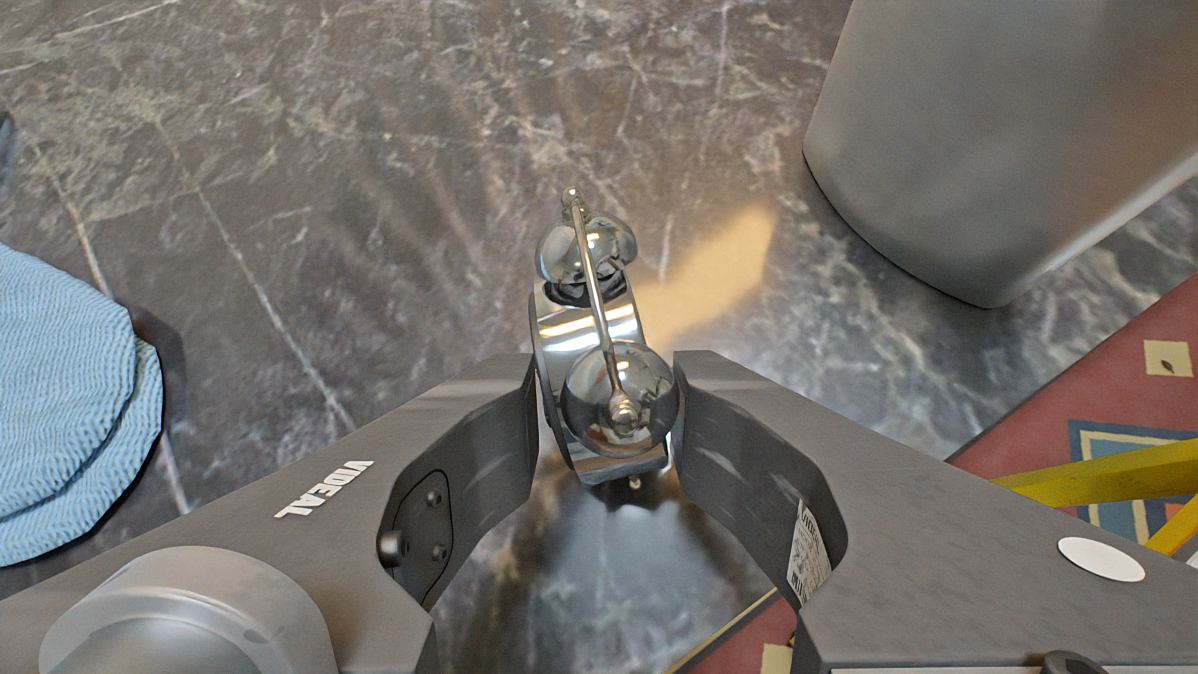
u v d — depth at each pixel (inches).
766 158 7.49
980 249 5.55
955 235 5.63
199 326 7.49
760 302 6.64
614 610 5.48
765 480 3.08
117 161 9.01
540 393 6.50
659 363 3.64
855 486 2.39
